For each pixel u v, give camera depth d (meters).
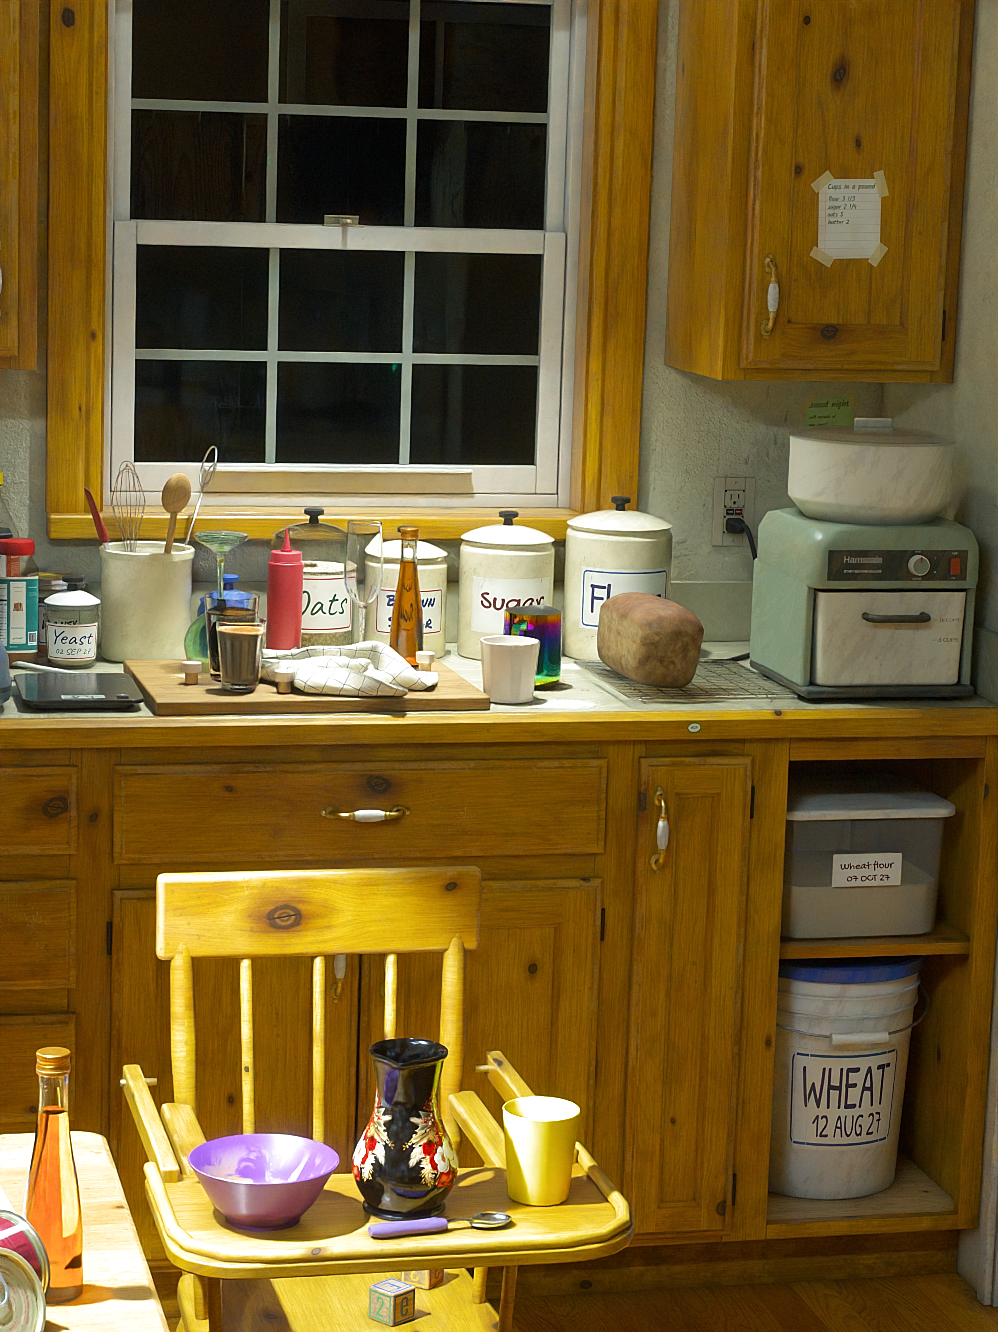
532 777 4.348
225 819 4.254
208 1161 2.763
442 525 4.860
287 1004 4.330
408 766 4.309
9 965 4.219
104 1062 4.295
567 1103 2.833
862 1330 4.500
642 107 4.844
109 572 4.624
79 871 4.240
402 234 4.887
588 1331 4.461
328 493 4.933
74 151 4.653
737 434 4.995
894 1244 4.713
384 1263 2.656
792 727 4.423
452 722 4.304
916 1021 4.669
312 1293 3.080
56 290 4.681
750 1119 4.539
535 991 4.413
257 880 3.111
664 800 4.381
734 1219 4.561
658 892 4.422
